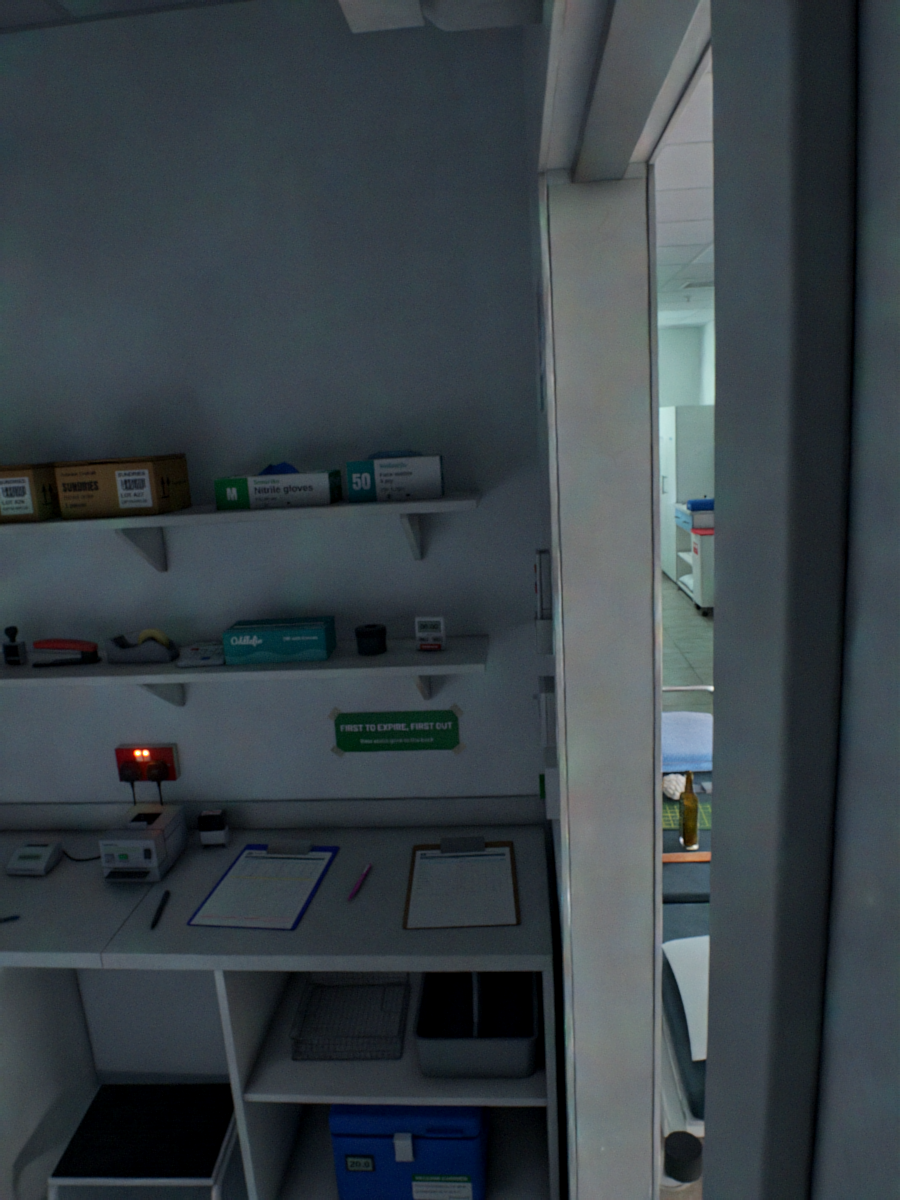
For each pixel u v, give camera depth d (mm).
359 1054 1775
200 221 1770
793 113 115
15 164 1773
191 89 1715
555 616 1092
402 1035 1825
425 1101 1648
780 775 135
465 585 1893
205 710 2005
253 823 2039
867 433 118
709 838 2377
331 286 1778
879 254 111
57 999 2093
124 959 1561
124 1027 2219
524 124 1682
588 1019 1216
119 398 1863
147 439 1878
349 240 1756
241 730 2009
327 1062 1756
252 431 1856
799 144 115
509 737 1961
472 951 1514
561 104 777
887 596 114
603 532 1065
